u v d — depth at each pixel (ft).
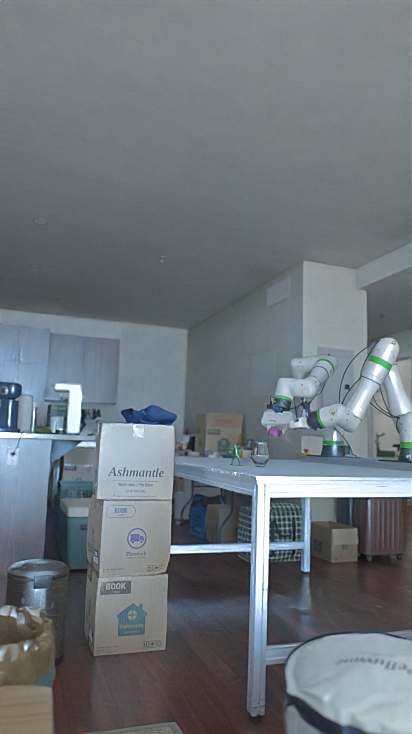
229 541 15.217
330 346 15.936
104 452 7.620
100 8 6.757
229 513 15.159
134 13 6.826
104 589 7.246
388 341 8.911
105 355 24.029
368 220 12.963
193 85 8.230
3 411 11.742
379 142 9.585
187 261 16.484
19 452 11.303
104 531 7.303
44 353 22.208
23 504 11.201
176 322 25.112
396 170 10.541
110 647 7.173
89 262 16.899
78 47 7.474
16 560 11.015
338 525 14.561
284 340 16.727
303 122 9.086
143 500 7.628
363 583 11.433
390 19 6.746
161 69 7.888
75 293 20.637
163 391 25.877
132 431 7.769
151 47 7.436
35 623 4.975
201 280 18.390
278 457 16.454
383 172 10.644
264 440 16.741
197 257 16.090
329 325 16.017
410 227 13.264
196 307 22.147
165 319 24.568
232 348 20.801
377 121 8.958
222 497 18.534
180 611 9.151
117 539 7.354
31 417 14.161
